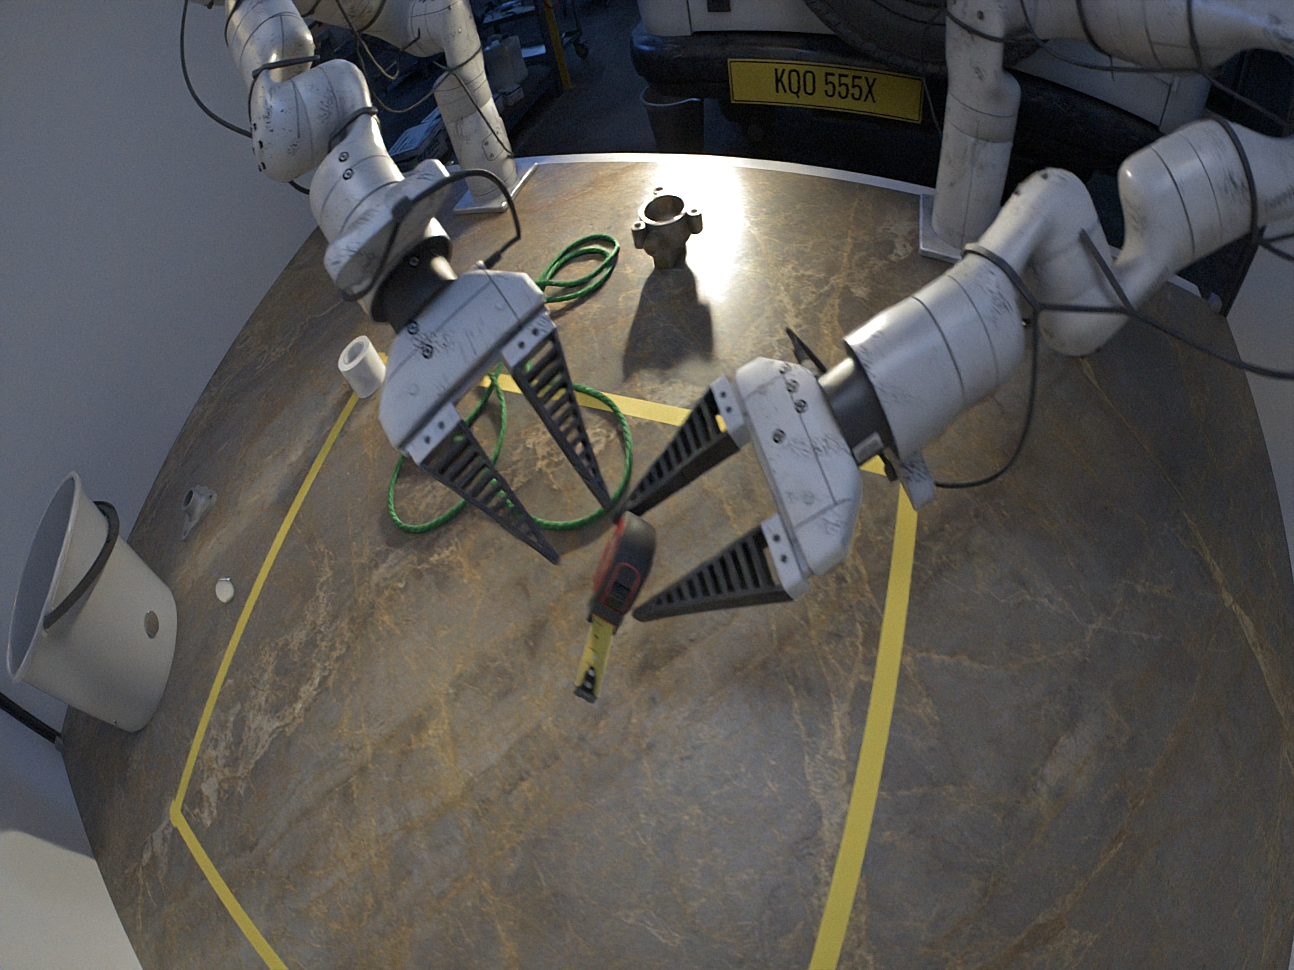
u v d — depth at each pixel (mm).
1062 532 437
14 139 275
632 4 3702
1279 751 261
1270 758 263
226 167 778
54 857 308
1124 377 498
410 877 397
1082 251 251
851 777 386
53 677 341
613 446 573
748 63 1195
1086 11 288
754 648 450
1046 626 402
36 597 404
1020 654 398
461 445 336
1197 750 305
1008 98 450
